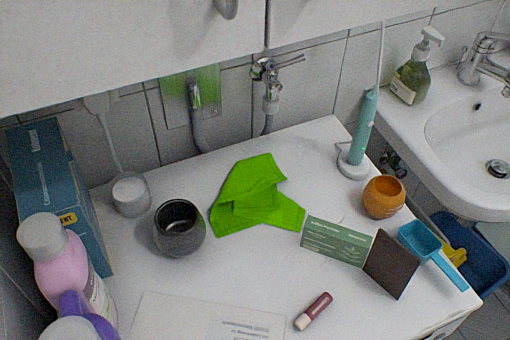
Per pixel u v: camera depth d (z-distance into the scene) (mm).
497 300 1602
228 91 852
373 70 980
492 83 1030
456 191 833
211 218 784
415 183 1474
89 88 352
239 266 731
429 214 1720
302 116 993
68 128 764
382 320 677
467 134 1086
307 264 735
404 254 621
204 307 684
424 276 724
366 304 693
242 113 910
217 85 822
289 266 732
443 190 853
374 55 946
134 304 689
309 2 378
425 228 737
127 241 758
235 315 677
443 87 1019
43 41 310
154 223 702
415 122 947
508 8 1016
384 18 427
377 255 673
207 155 882
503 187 1004
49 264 495
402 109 971
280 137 915
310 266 733
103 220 784
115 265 730
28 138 643
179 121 847
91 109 663
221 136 933
